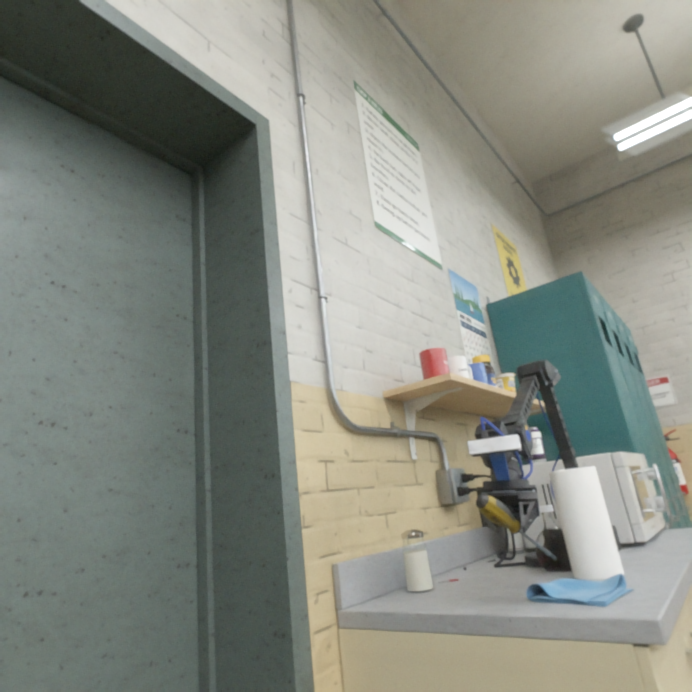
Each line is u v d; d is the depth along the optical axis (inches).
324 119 63.93
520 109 139.20
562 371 83.29
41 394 37.64
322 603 39.76
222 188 53.44
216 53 49.62
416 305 69.83
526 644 31.23
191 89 46.57
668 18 116.84
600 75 130.87
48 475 36.44
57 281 41.11
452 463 64.69
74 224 43.78
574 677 29.29
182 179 55.73
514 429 40.02
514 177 142.38
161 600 40.36
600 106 141.72
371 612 38.49
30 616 33.16
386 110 82.35
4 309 37.30
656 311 142.39
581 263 157.95
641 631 27.70
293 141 56.39
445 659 34.23
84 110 46.69
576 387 81.45
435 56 118.07
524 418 44.07
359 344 55.14
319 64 67.37
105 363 42.37
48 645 33.49
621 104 141.93
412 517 53.61
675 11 115.28
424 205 83.22
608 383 78.59
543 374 52.25
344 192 62.55
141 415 43.61
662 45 124.01
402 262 70.25
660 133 112.89
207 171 56.02
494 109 138.05
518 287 116.98
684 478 128.54
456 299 82.46
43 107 44.67
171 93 46.74
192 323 51.00
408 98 93.19
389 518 50.23
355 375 52.76
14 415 35.81
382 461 52.15
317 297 50.43
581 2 110.35
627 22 115.81
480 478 70.18
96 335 42.45
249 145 51.73
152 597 39.86
